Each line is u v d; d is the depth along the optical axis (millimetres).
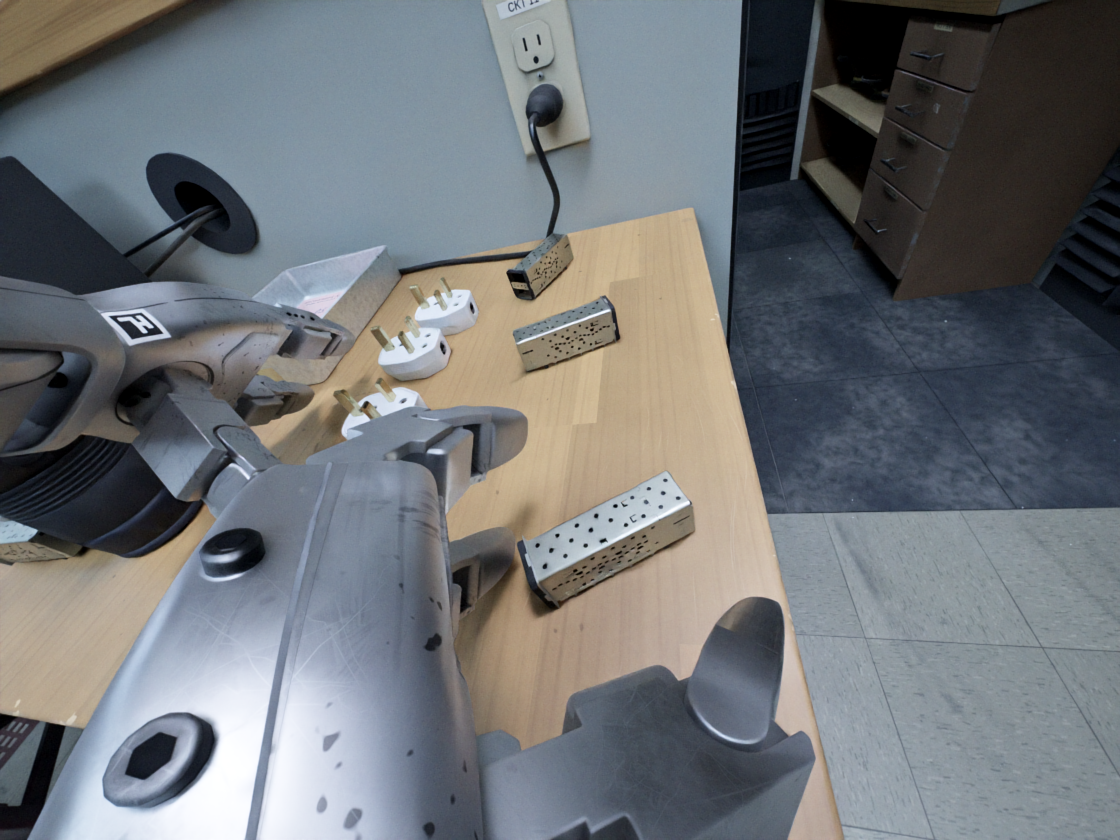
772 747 64
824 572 956
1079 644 764
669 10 316
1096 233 1167
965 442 1080
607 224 446
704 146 381
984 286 1434
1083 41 966
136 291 163
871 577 925
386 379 336
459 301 353
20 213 413
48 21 354
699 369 250
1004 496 966
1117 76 1004
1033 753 688
